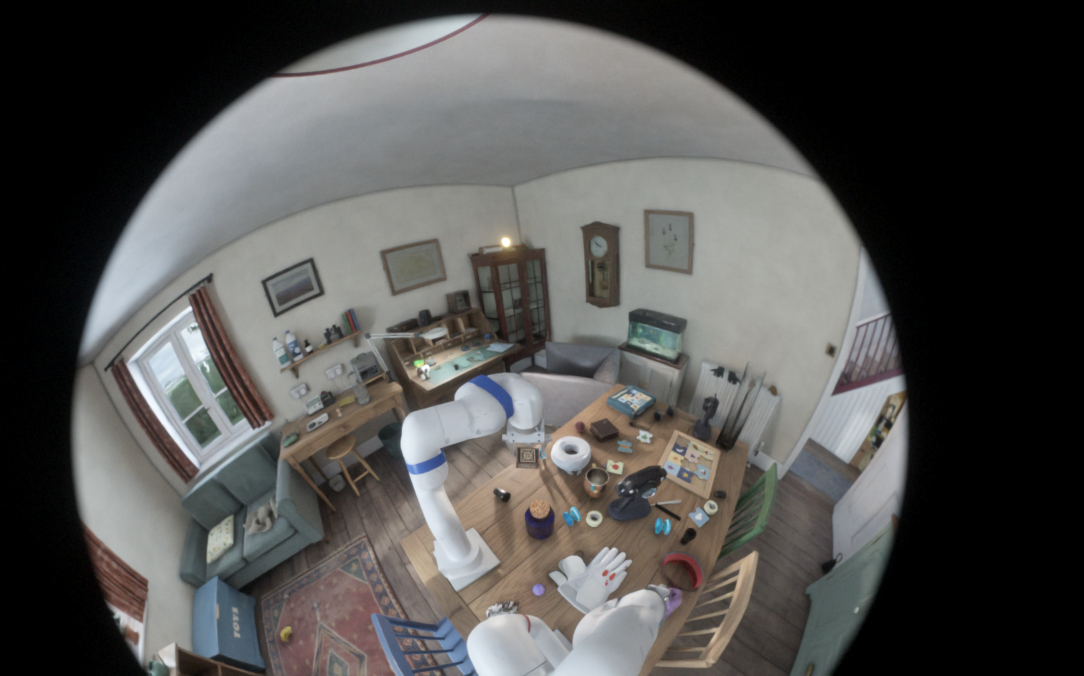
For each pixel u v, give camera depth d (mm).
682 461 910
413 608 1282
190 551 953
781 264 683
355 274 1683
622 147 867
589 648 172
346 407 1799
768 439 1324
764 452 1390
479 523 893
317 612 1232
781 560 846
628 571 647
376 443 2526
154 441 866
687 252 1246
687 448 949
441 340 2290
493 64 237
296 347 1568
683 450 946
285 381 1694
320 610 1246
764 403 1206
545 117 630
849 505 565
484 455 2246
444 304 2333
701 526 677
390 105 396
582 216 1739
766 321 1002
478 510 938
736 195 651
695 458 896
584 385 1603
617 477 937
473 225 2055
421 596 1343
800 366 880
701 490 773
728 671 551
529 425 541
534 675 185
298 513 1394
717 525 655
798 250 509
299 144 407
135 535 480
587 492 863
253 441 1586
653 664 406
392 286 1923
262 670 792
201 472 1321
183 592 718
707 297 1329
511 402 501
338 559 1577
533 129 772
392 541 1683
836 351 556
